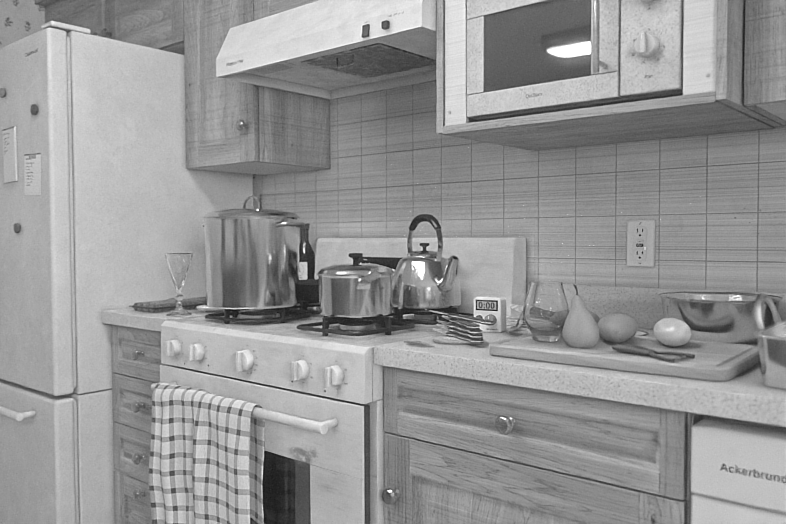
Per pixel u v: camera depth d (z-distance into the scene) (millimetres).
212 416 1674
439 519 1409
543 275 1913
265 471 2161
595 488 1192
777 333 1168
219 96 2288
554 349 1279
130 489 2177
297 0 2036
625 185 1759
